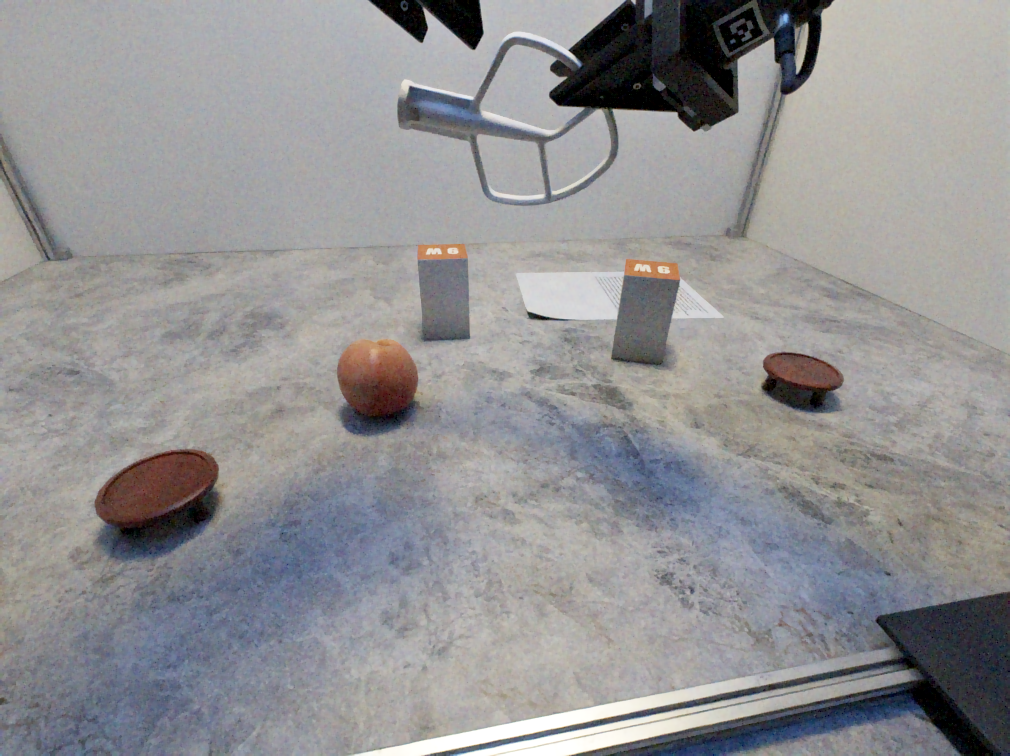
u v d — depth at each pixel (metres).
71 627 0.295
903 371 0.586
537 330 0.666
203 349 0.602
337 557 0.342
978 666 0.259
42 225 0.859
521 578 0.330
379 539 0.356
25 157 0.808
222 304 0.724
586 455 0.442
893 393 0.543
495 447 0.449
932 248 0.710
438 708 0.261
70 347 0.600
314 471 0.417
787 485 0.413
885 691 0.256
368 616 0.305
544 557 0.345
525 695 0.267
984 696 0.246
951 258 0.686
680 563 0.343
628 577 0.332
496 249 0.991
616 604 0.315
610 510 0.385
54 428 0.462
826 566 0.343
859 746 0.249
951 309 0.692
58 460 0.423
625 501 0.394
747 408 0.512
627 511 0.384
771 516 0.382
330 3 0.773
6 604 0.307
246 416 0.484
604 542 0.358
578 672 0.278
